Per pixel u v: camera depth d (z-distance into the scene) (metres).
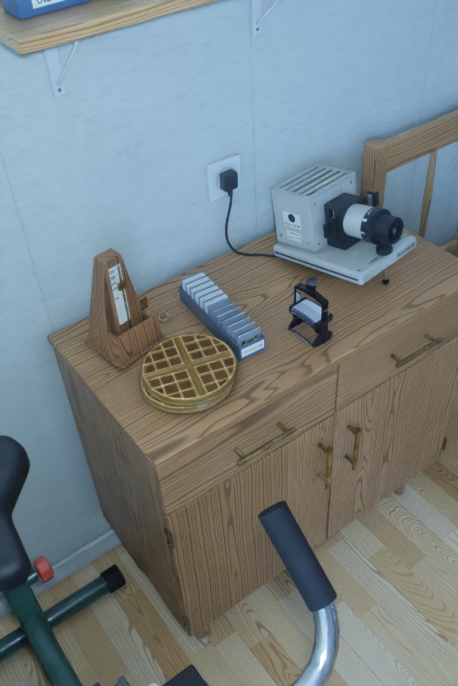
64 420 1.604
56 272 1.378
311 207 1.437
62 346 1.396
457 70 1.779
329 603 0.703
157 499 1.269
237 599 1.629
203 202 1.508
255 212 1.617
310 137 1.596
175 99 1.332
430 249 1.573
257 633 1.762
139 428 1.224
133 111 1.292
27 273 1.340
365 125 1.684
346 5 1.457
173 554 1.358
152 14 0.989
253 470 1.368
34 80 1.153
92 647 1.758
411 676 1.665
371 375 1.448
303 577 0.704
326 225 1.451
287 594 1.835
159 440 1.201
